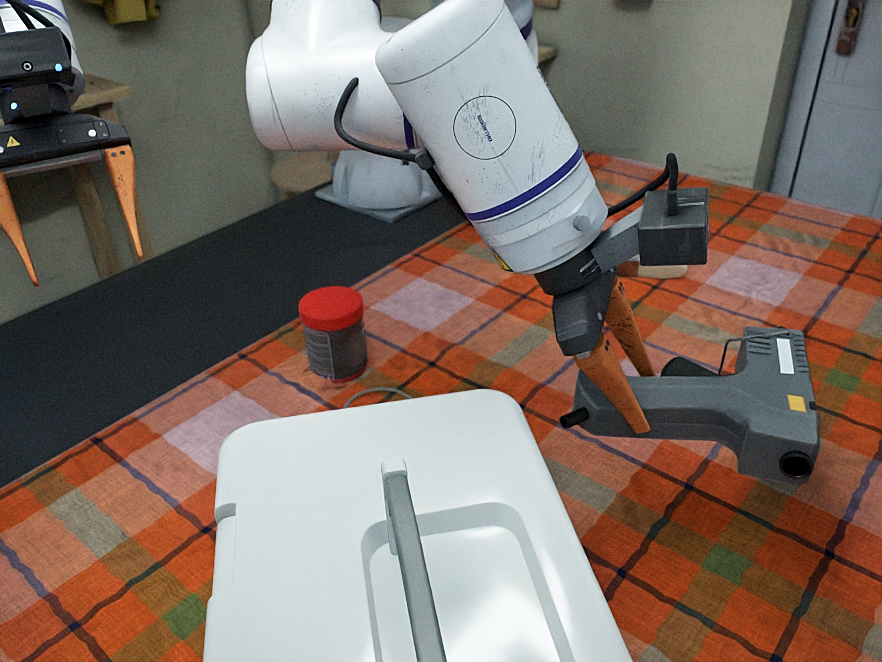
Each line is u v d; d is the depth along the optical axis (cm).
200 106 245.0
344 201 133.9
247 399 90.3
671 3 156.7
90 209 217.3
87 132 66.2
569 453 80.8
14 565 70.7
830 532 70.9
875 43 147.3
